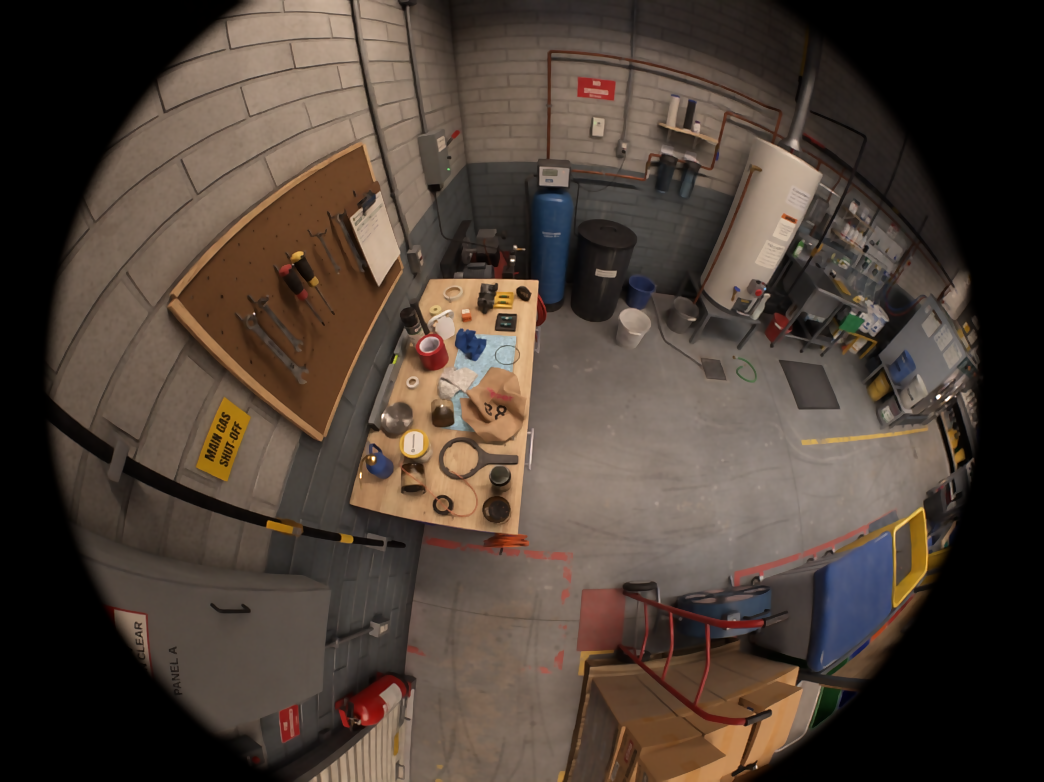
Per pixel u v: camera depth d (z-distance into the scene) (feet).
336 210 2.150
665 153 4.932
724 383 6.914
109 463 0.359
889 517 3.389
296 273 1.850
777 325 7.131
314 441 2.344
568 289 9.064
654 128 4.619
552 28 2.923
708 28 1.915
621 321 7.072
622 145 5.088
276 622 1.117
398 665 3.386
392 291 3.705
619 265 6.478
